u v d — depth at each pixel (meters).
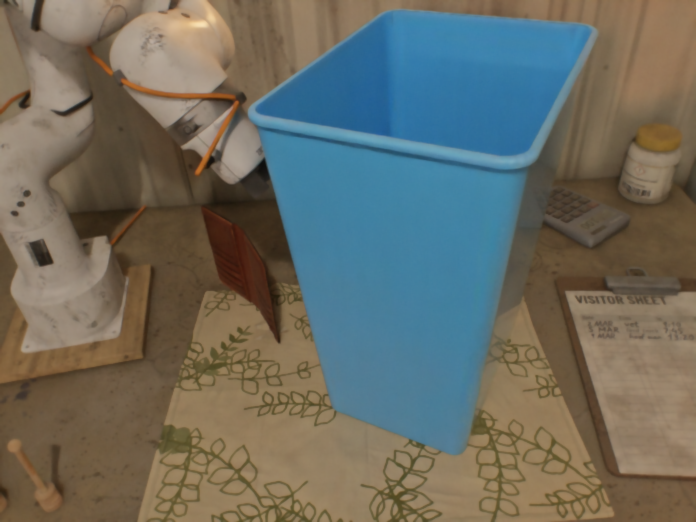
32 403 0.742
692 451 0.629
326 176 0.459
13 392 0.758
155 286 0.907
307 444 0.669
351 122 0.617
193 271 0.930
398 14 0.644
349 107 0.607
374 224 0.469
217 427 0.695
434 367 0.552
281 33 0.902
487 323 0.491
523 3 0.884
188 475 0.647
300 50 0.919
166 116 0.529
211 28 0.547
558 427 0.666
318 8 0.881
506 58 0.618
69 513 0.623
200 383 0.749
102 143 1.008
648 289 0.823
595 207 0.970
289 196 0.493
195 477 0.645
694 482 0.607
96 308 0.789
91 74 0.934
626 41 0.923
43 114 0.710
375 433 0.674
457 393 0.562
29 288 0.770
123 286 0.871
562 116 0.508
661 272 0.861
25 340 0.803
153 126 0.991
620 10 0.893
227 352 0.788
